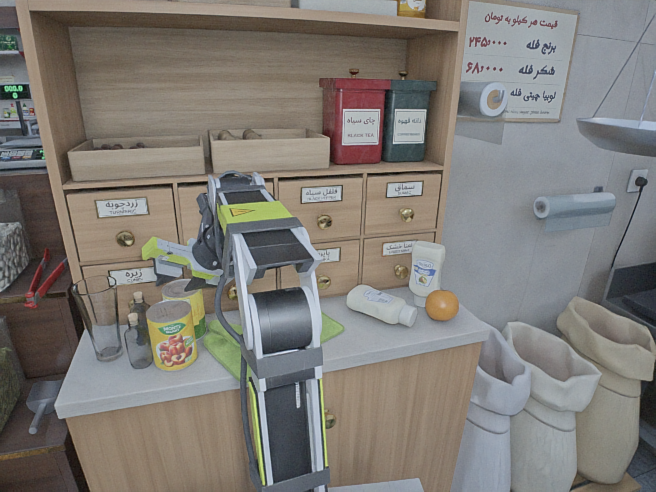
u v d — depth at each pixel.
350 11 0.764
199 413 0.719
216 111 0.951
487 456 1.085
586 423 1.327
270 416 0.418
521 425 1.265
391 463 0.934
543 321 1.607
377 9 0.777
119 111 0.889
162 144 0.918
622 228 1.556
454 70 0.851
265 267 0.329
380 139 0.913
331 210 0.877
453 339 0.827
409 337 0.817
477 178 1.260
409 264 0.992
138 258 0.793
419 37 0.960
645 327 1.286
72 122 0.793
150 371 0.702
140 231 0.772
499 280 1.448
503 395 1.000
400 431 0.901
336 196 0.868
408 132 0.931
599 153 1.379
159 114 0.916
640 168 1.469
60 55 0.743
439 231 0.989
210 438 0.747
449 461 1.001
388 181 0.893
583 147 1.347
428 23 0.797
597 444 1.303
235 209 0.450
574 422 1.183
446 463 1.000
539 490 1.234
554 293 1.567
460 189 1.256
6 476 0.679
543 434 1.207
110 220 0.748
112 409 0.650
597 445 1.303
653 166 1.487
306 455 0.440
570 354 1.250
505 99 0.869
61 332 0.828
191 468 0.760
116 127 0.899
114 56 0.848
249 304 0.358
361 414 0.843
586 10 1.163
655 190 1.539
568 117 1.283
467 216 1.301
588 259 1.558
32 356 0.827
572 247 1.505
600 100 1.298
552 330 1.646
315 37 0.957
